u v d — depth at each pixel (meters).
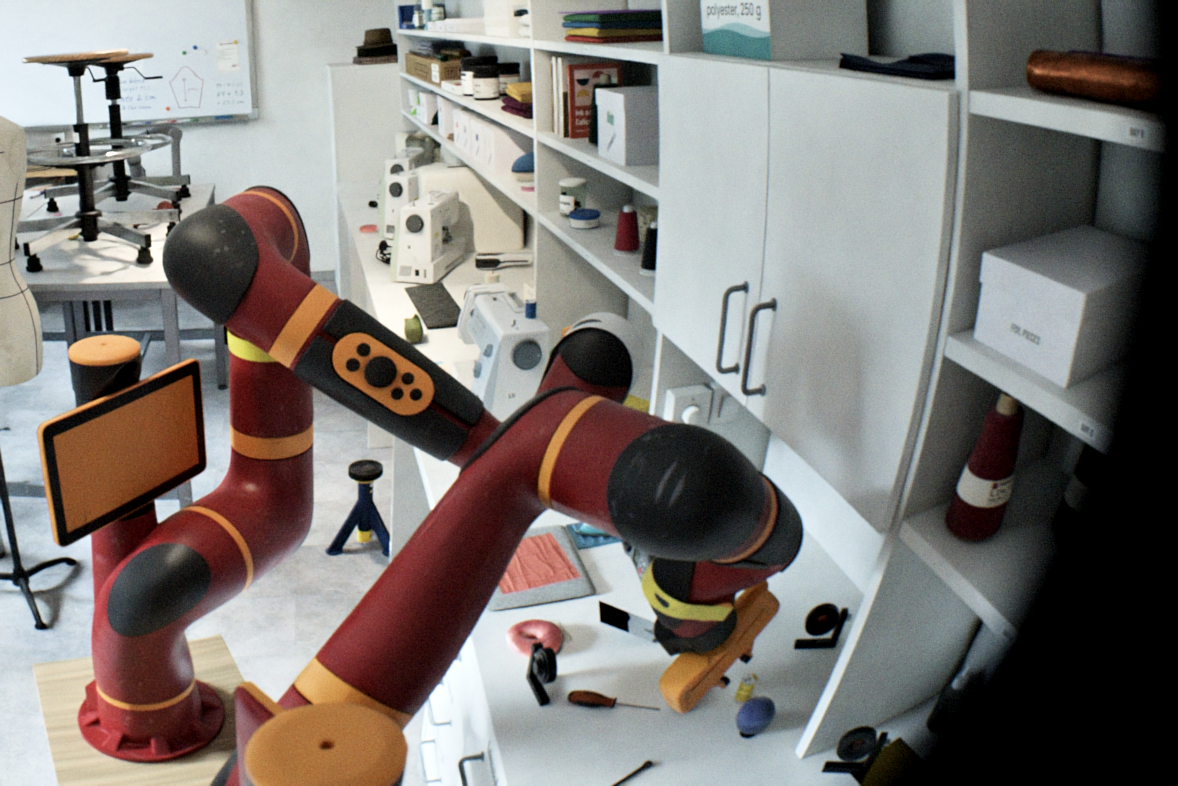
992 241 0.613
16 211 2.395
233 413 1.106
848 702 0.679
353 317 0.874
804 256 0.931
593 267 2.380
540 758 0.890
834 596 1.015
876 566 0.677
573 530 1.466
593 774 0.827
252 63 5.839
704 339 1.240
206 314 0.918
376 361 0.841
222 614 2.414
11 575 2.562
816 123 0.900
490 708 1.025
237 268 0.894
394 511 2.516
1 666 2.167
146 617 0.949
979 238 0.615
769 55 1.102
